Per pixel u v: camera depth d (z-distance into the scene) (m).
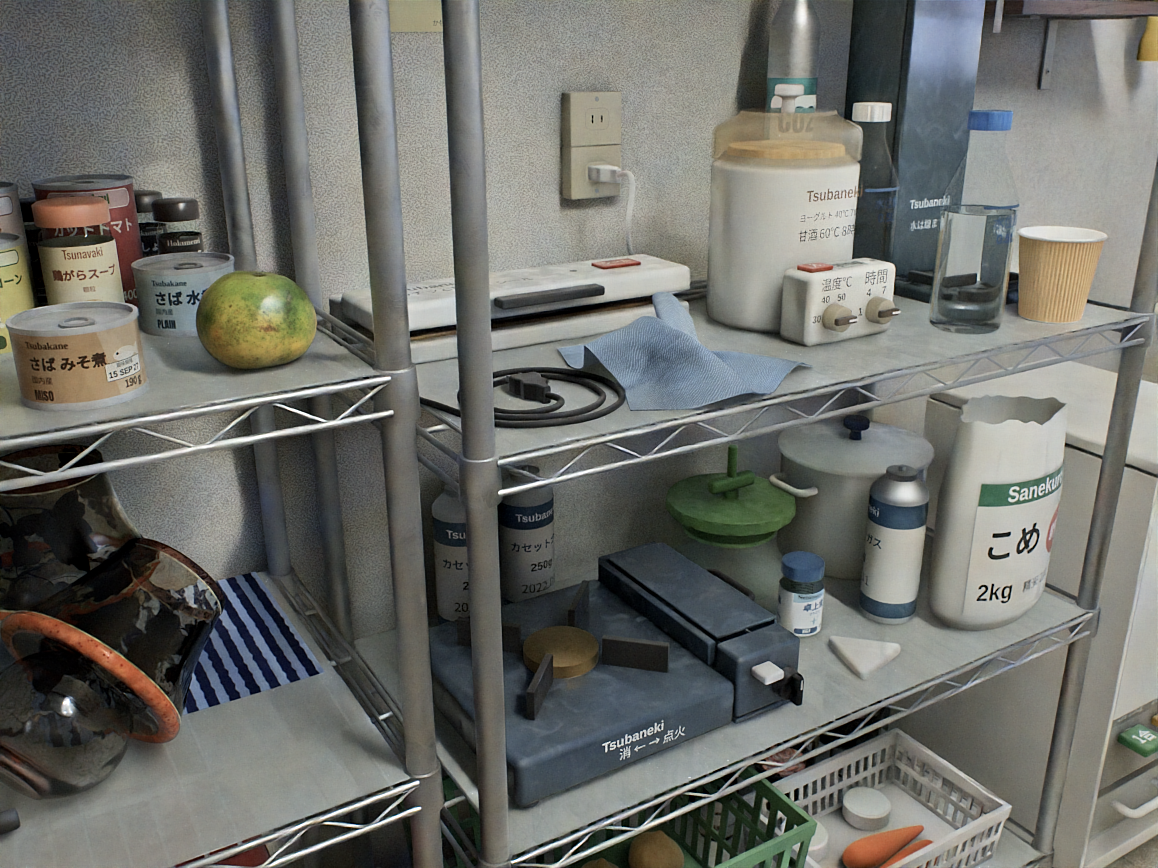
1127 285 1.912
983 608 1.253
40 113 0.957
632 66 1.255
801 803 1.496
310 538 1.222
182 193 1.039
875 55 1.251
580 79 1.225
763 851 1.193
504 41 1.164
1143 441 1.376
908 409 1.701
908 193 1.274
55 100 0.960
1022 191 1.686
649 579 1.223
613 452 1.415
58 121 0.966
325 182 1.108
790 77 1.265
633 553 1.285
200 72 1.015
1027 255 1.152
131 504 1.104
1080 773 1.498
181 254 0.874
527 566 1.274
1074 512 1.427
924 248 1.317
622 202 1.305
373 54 0.661
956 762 1.699
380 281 0.712
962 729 1.675
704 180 1.359
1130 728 1.497
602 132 1.236
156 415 0.657
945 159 1.289
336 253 1.137
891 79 1.238
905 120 1.236
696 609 1.158
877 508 1.259
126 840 0.788
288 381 1.152
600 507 1.431
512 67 1.178
